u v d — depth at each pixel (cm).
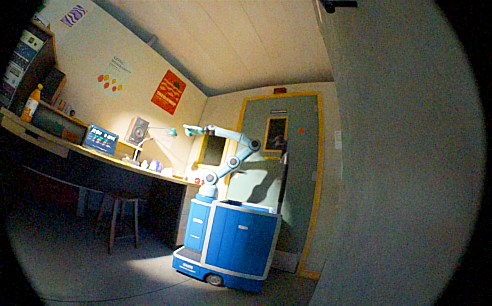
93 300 20.2
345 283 10.2
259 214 90.0
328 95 150.2
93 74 90.7
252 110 197.0
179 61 202.6
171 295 55.6
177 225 127.3
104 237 81.7
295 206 132.8
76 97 79.6
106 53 96.3
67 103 71.6
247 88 250.0
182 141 216.7
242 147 185.1
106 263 53.8
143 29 132.9
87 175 96.1
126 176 138.1
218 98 241.1
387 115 8.5
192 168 215.8
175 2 99.5
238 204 144.3
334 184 121.0
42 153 49.6
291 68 181.5
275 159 159.4
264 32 135.4
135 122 129.9
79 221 76.5
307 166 140.0
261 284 75.0
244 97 212.6
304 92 166.1
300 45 140.0
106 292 31.3
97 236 75.9
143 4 92.9
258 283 75.4
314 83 164.1
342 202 26.8
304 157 144.4
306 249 111.3
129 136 125.7
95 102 100.7
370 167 13.1
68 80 66.3
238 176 174.4
